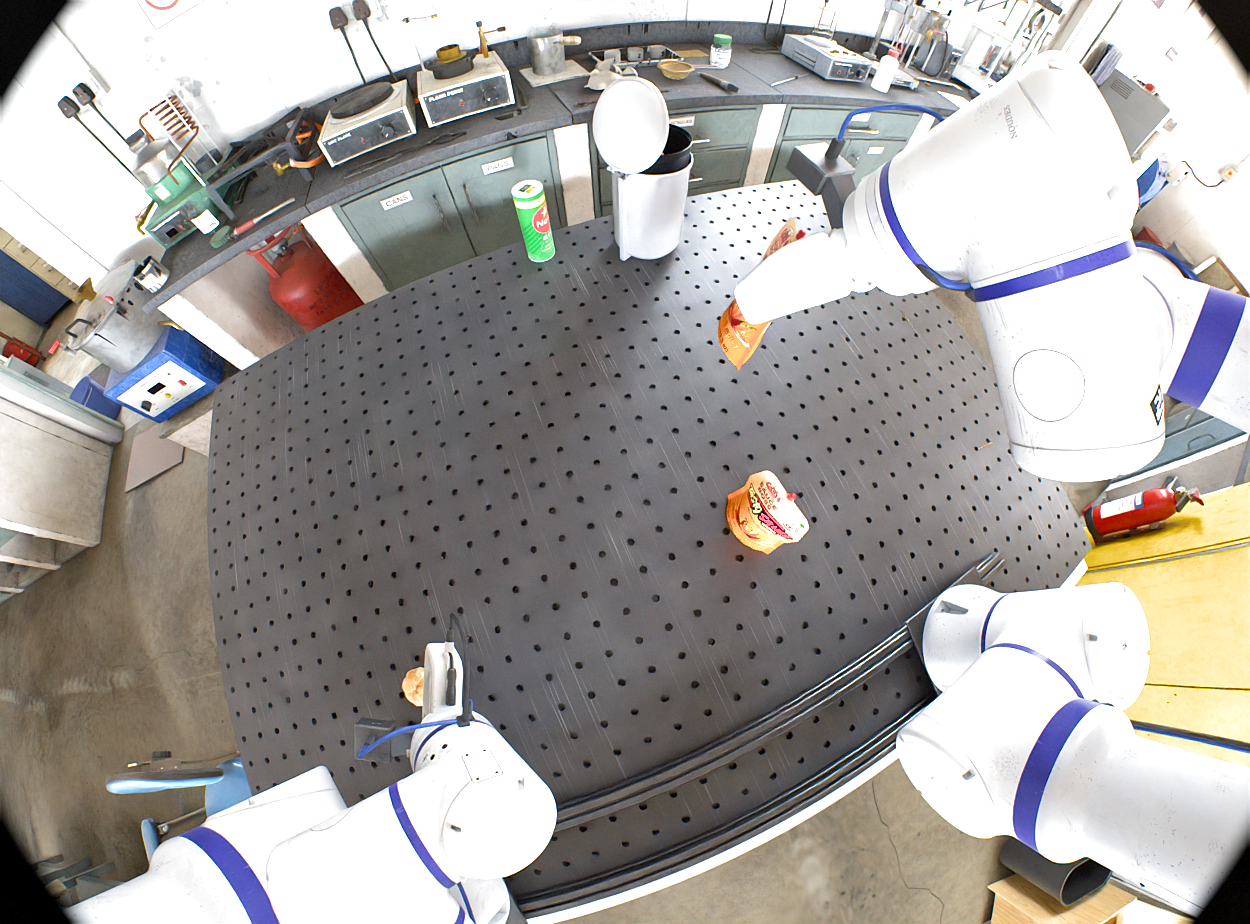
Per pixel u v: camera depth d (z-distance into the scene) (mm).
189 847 151
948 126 144
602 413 702
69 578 1131
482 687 539
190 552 1248
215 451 675
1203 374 117
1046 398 154
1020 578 585
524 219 727
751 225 896
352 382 731
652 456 674
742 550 618
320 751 481
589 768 499
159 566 1212
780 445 682
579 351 750
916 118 1118
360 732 314
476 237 1126
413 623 570
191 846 153
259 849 193
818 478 661
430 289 818
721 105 940
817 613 580
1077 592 313
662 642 568
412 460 670
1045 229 122
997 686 297
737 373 734
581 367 737
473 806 217
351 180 776
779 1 1013
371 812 207
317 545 610
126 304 725
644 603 589
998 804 214
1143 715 598
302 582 587
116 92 437
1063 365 140
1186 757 108
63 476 1064
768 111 1016
